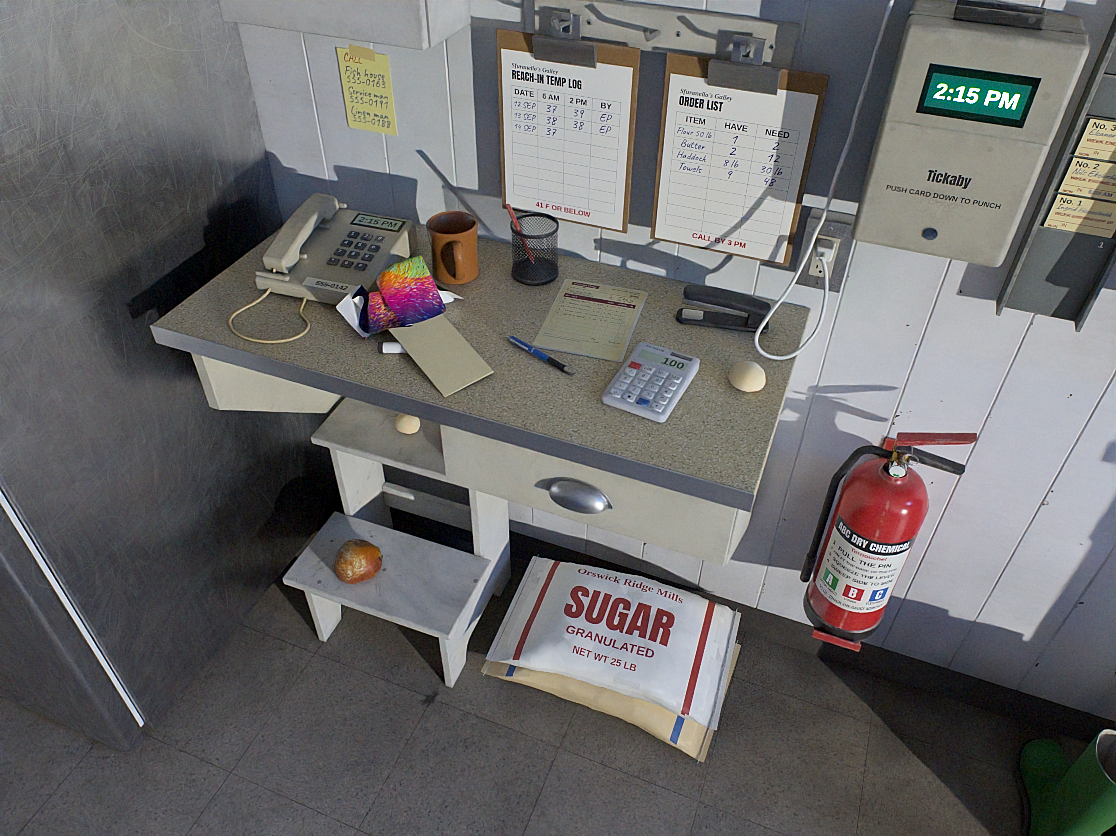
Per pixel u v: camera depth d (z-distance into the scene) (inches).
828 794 67.50
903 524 55.66
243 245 64.71
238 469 71.20
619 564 79.81
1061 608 63.20
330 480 86.00
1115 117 41.68
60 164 48.35
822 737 71.15
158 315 58.34
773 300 56.11
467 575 71.36
